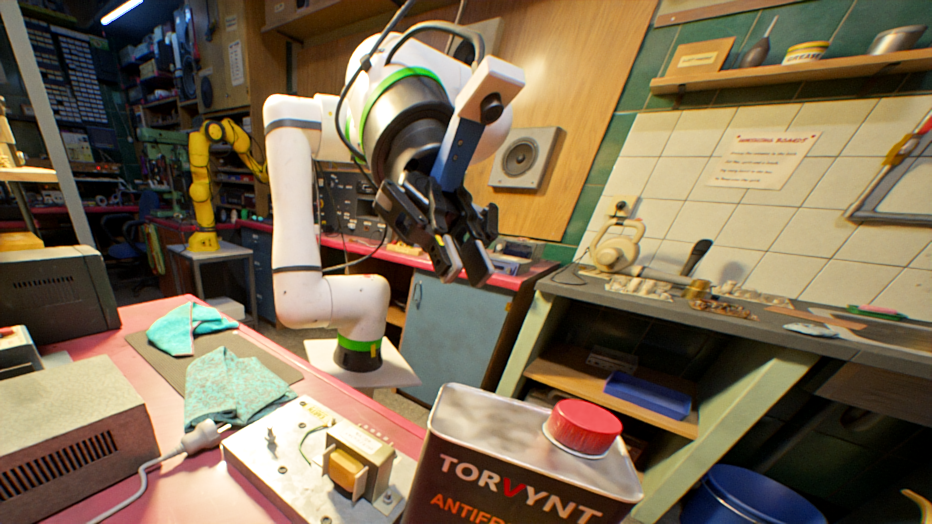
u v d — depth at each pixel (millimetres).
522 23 1467
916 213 1002
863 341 859
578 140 1468
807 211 1132
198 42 2556
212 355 541
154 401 507
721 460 1506
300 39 2294
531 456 178
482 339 1505
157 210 2838
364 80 360
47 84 3306
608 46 1313
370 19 1939
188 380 516
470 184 1841
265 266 2552
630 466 174
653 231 1409
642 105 1315
